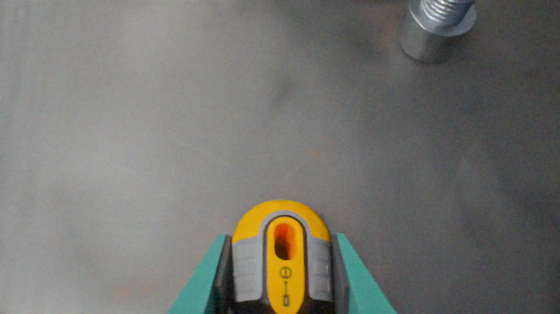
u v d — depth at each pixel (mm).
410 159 194
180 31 212
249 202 181
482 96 210
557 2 236
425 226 183
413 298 171
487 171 194
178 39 210
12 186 177
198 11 217
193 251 172
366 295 122
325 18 221
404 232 181
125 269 168
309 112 200
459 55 218
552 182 195
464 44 221
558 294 176
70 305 162
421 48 206
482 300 173
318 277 141
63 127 189
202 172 185
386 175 190
